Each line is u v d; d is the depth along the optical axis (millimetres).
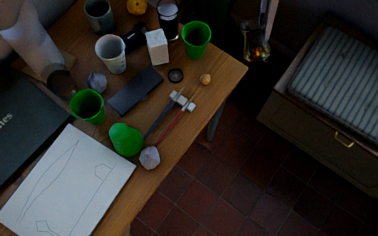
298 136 1552
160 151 921
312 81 1267
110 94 974
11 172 872
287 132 1591
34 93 947
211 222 1576
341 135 1268
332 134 1331
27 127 913
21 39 790
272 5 634
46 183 872
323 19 1420
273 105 1447
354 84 1261
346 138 1263
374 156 1241
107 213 863
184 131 942
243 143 1708
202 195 1616
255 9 1745
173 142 931
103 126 941
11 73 966
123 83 986
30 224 838
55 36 1033
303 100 1269
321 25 1410
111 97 950
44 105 936
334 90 1262
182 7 1885
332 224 1587
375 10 1313
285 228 1576
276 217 1591
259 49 711
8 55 1019
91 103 920
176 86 987
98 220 845
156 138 933
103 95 972
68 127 925
